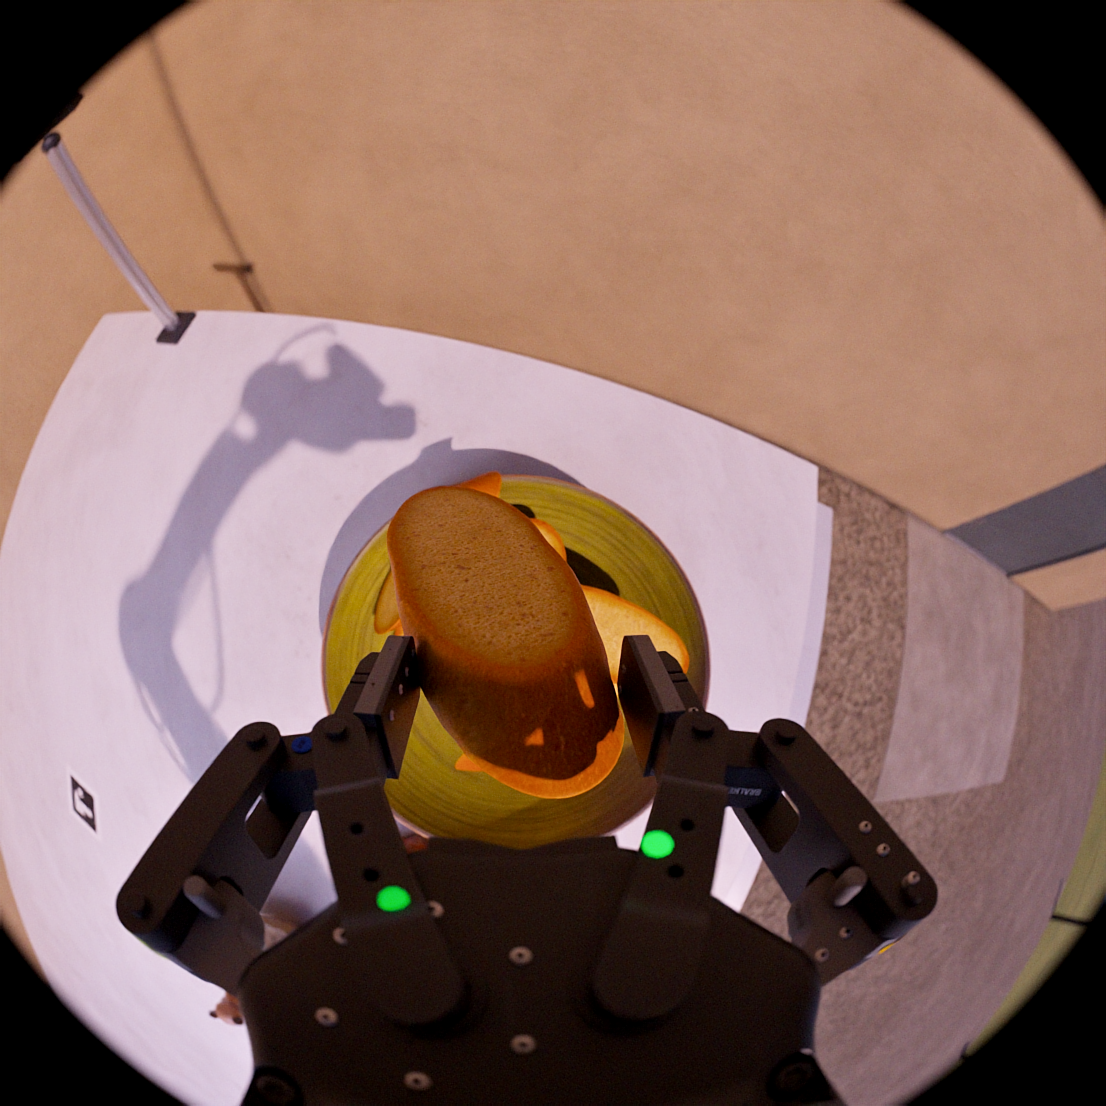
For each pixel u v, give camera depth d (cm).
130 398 40.6
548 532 34.6
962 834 120.3
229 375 43.0
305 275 110.3
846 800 5.9
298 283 114.3
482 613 13.0
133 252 54.0
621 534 37.7
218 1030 19.9
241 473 40.7
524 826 32.2
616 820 31.4
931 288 57.7
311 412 43.1
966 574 150.5
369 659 11.3
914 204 41.5
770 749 7.5
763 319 94.2
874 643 134.9
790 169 50.4
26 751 25.5
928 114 20.3
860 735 126.5
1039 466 79.2
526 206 79.8
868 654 133.6
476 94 49.6
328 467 42.0
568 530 38.9
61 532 35.0
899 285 62.8
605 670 12.4
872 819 5.3
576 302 109.8
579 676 11.5
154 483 38.9
